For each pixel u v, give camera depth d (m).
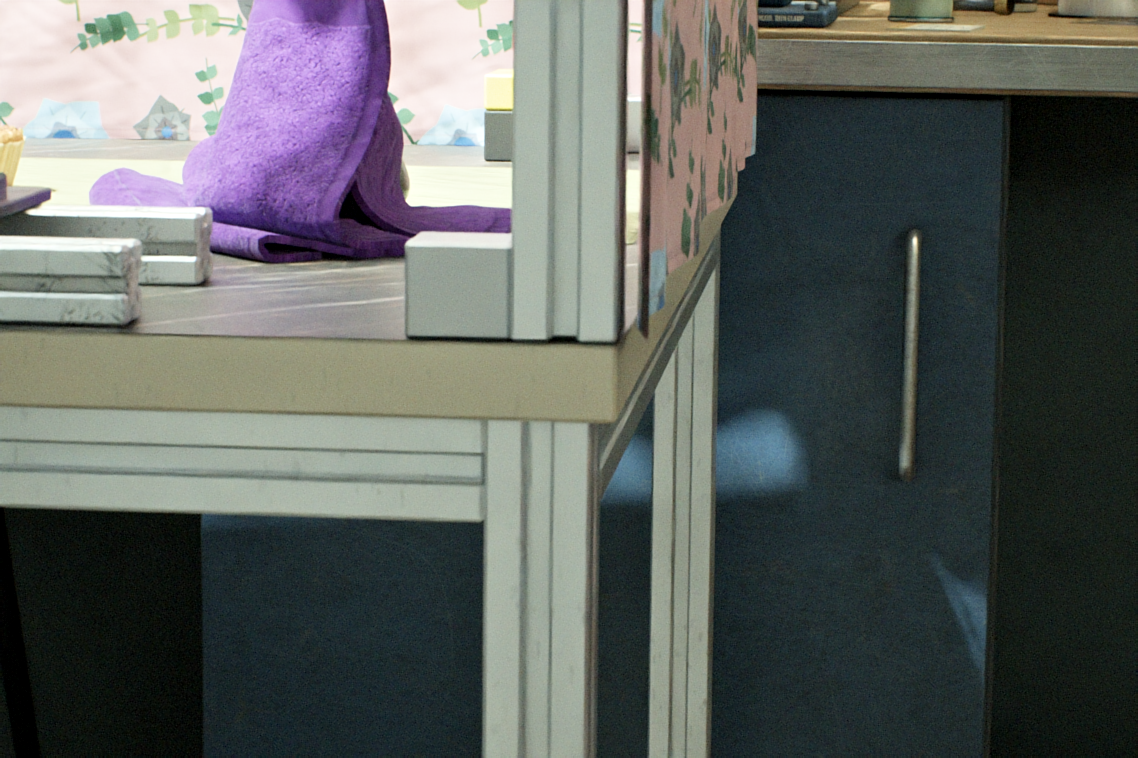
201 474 1.204
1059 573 2.874
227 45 2.114
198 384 1.188
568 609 1.197
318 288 1.329
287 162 1.463
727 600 2.239
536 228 1.167
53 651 3.019
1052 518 2.868
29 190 1.356
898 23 2.298
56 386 1.193
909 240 2.149
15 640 2.591
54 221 1.330
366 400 1.182
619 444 1.316
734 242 2.202
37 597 3.013
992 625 2.238
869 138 2.179
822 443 2.214
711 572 2.085
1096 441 2.852
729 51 1.725
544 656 1.210
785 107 2.184
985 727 2.248
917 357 2.157
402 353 1.178
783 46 2.142
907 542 2.216
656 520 2.080
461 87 2.108
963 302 2.186
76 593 3.007
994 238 2.177
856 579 2.224
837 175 2.186
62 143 2.090
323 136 1.469
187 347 1.186
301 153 1.465
